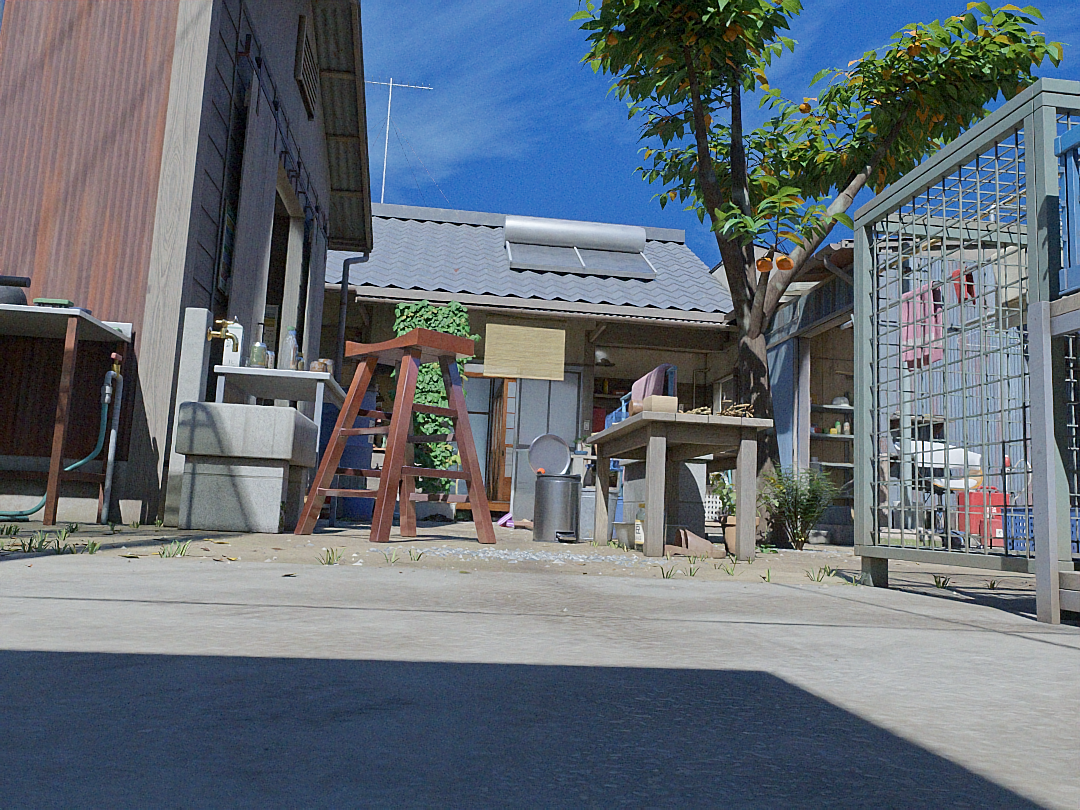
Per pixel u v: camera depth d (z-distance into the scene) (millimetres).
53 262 3540
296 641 696
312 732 420
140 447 3484
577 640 778
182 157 3656
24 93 3620
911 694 596
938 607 1317
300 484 3564
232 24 4154
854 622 1043
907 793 367
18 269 3521
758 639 844
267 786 337
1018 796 371
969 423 7163
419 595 1119
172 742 391
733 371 10519
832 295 8106
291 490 3556
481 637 768
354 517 6601
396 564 1723
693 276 11706
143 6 3725
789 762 407
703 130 4320
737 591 1444
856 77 4471
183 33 3726
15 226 3543
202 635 704
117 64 3682
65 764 352
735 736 452
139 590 1019
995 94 4471
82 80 3658
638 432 2964
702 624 951
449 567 1709
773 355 9337
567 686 564
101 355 3516
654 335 10900
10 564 1293
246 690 506
